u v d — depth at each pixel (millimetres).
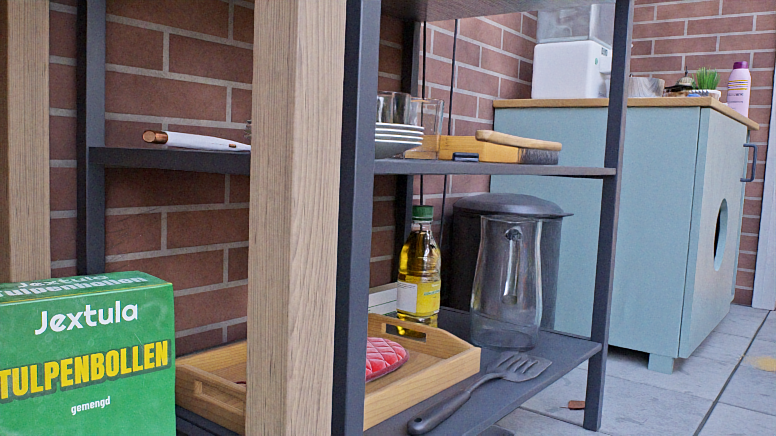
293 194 398
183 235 902
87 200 753
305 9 389
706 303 1496
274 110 404
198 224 921
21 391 362
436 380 795
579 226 1494
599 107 1450
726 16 2113
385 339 905
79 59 744
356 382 515
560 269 1529
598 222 1466
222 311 972
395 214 1316
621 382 1325
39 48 675
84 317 384
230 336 990
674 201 1360
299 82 391
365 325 518
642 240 1406
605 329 1054
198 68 896
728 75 2121
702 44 2165
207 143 776
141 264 852
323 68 407
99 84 750
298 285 408
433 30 1365
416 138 662
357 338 511
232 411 664
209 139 778
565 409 1167
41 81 680
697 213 1335
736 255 2015
